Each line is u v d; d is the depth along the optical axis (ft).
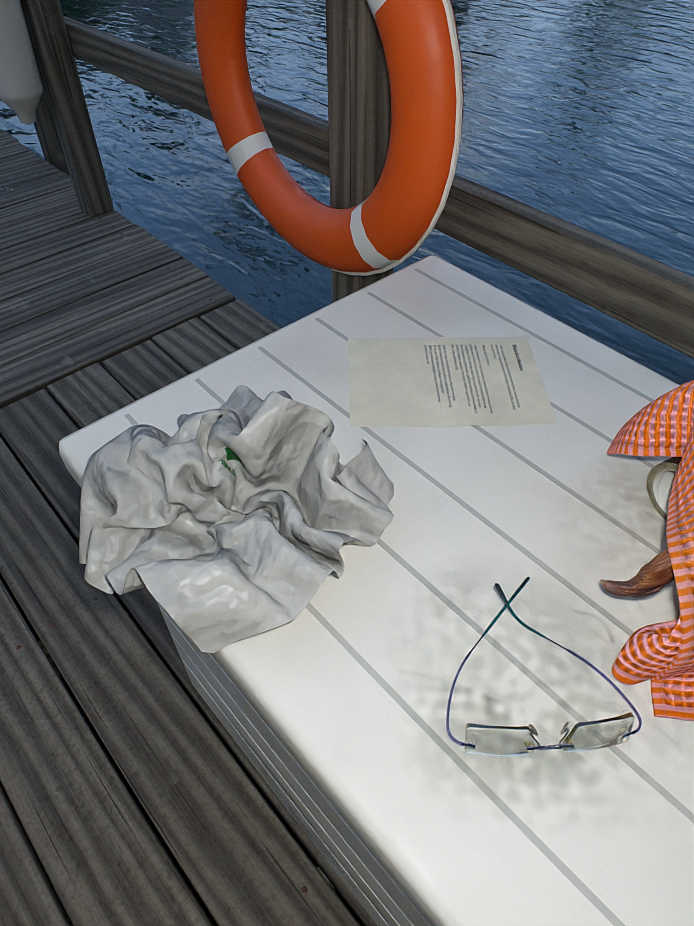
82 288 6.094
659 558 1.439
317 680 1.543
